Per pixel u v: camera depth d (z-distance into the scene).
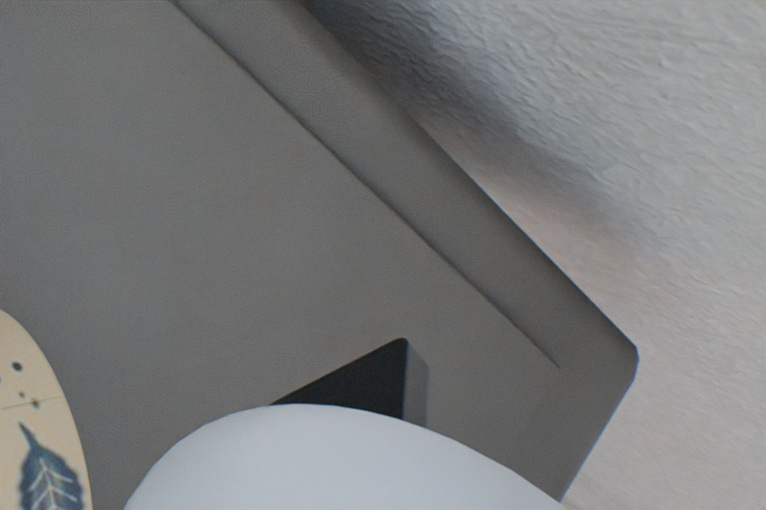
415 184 0.335
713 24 0.273
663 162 0.347
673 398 0.549
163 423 0.309
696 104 0.308
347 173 0.319
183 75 0.290
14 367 0.214
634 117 0.333
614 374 0.390
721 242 0.372
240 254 0.309
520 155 0.404
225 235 0.305
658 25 0.286
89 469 0.302
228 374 0.315
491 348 0.358
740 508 0.660
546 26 0.317
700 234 0.376
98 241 0.289
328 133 0.317
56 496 0.208
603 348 0.385
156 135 0.290
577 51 0.319
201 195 0.299
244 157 0.303
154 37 0.284
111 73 0.281
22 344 0.219
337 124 0.318
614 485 0.807
